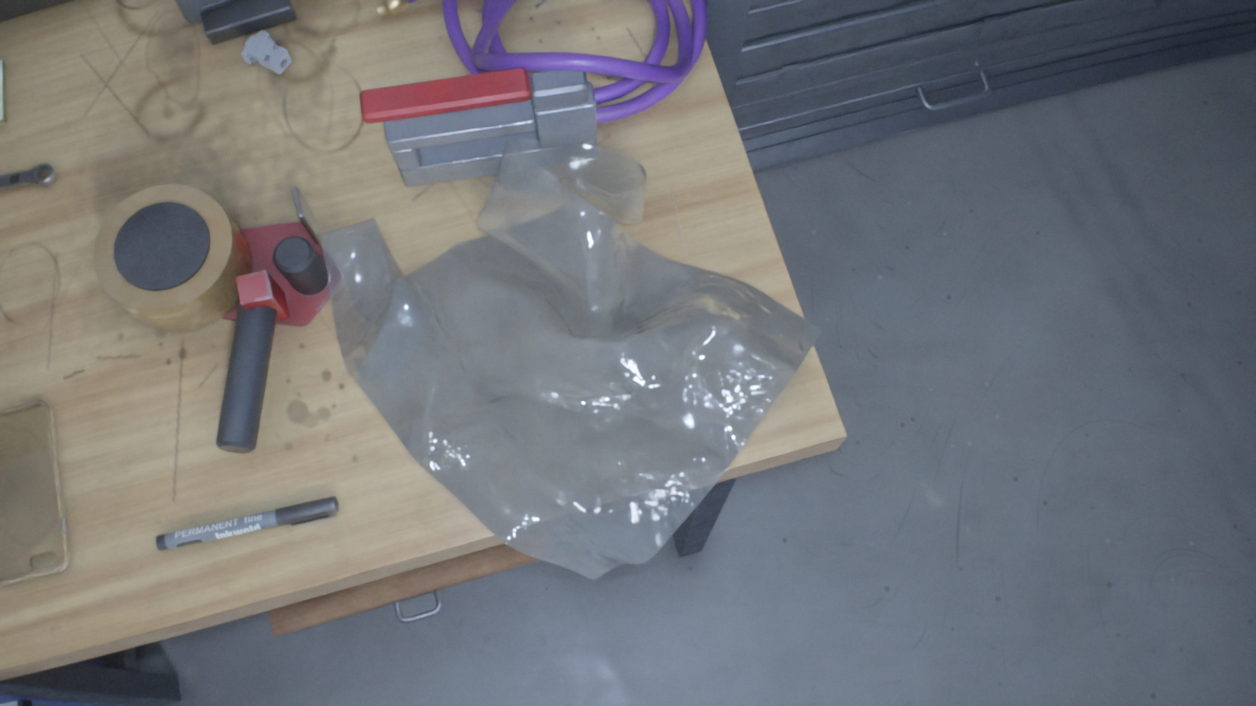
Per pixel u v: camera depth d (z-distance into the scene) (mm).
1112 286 1864
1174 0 1793
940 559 1713
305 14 965
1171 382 1810
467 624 1674
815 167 1933
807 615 1683
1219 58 2019
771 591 1694
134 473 831
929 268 1872
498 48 939
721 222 904
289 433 842
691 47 925
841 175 1928
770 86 1751
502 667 1654
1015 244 1888
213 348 864
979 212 1907
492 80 811
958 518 1734
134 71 945
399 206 905
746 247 897
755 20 1577
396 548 815
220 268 829
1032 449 1771
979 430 1780
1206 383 1810
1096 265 1877
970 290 1860
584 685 1647
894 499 1742
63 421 844
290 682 1645
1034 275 1870
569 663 1657
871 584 1699
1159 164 1942
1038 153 1946
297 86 941
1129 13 1855
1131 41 1954
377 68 947
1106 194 1921
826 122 1914
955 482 1752
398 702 1637
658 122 933
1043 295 1858
